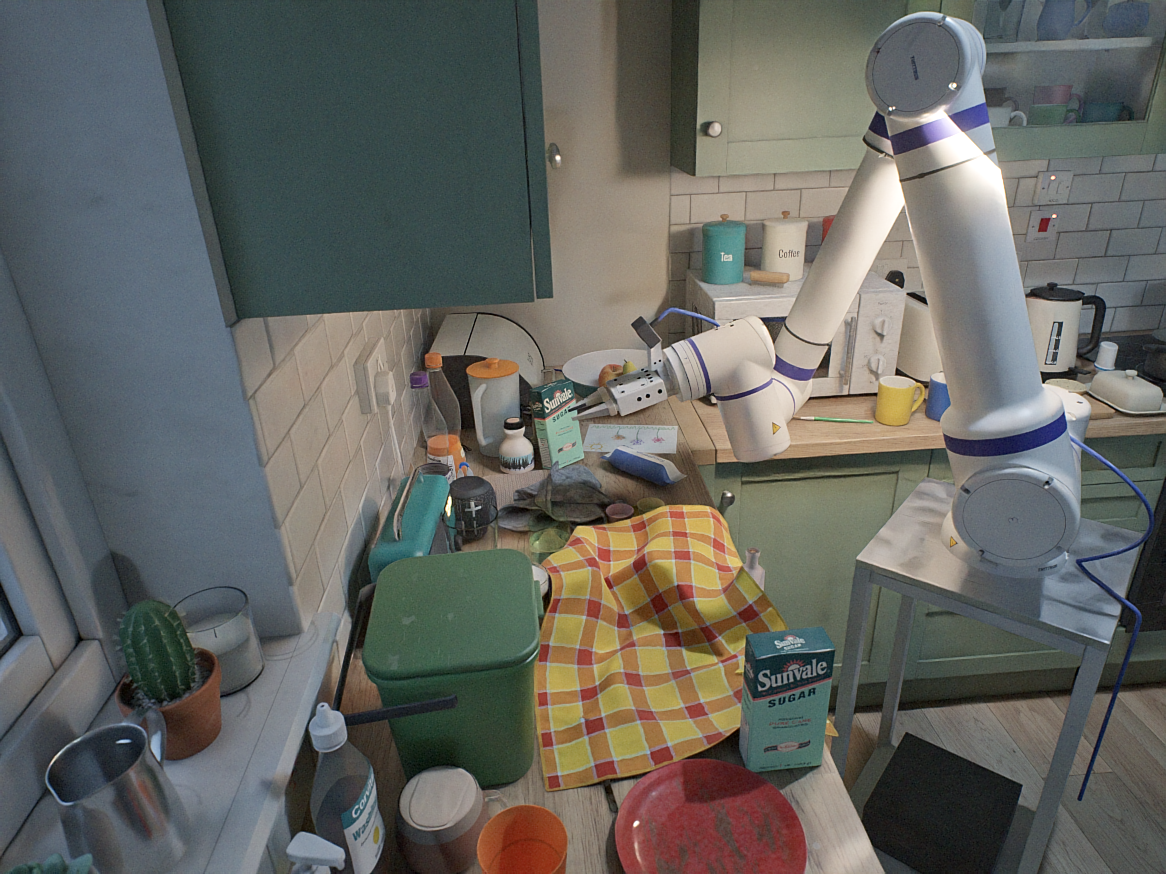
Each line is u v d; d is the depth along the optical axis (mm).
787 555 1884
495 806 871
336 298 771
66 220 695
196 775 721
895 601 1958
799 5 1609
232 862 637
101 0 626
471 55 688
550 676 1048
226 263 750
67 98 654
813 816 843
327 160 717
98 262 712
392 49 682
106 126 665
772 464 1764
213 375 766
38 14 627
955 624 2014
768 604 1057
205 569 859
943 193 977
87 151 673
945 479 1822
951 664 2062
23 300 722
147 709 670
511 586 913
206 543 845
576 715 986
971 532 1101
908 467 1793
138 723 652
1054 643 1174
